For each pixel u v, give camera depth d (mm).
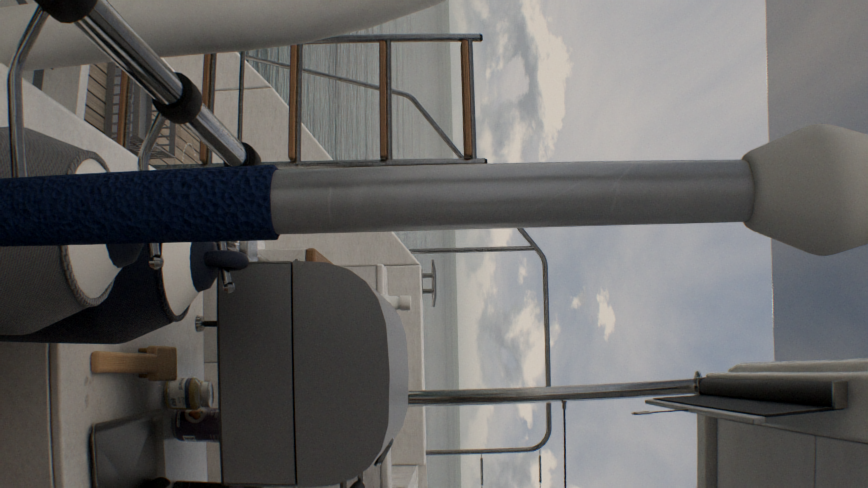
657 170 315
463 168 319
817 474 2172
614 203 313
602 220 318
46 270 673
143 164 737
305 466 1239
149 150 741
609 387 3282
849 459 1966
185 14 1032
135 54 611
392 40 2526
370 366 1257
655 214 315
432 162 2475
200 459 1808
